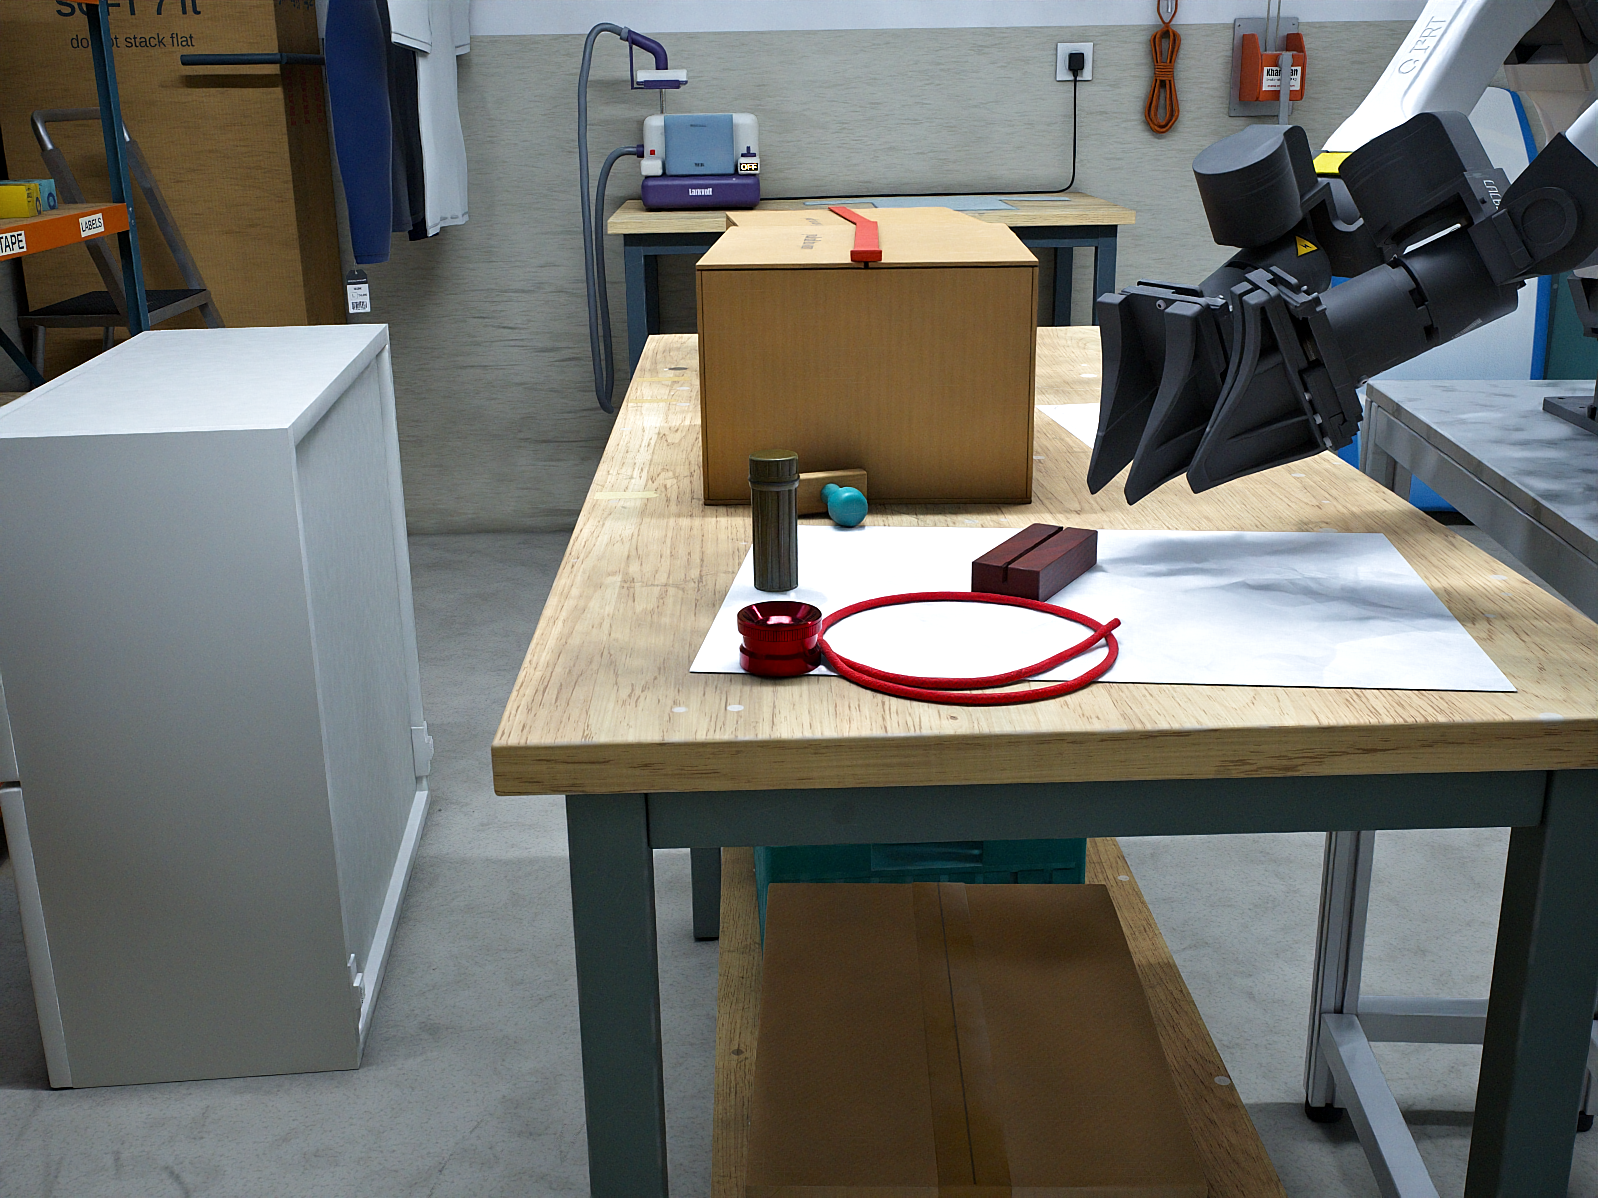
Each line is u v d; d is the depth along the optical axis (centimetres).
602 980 85.5
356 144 325.7
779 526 98.6
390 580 244.4
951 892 143.4
